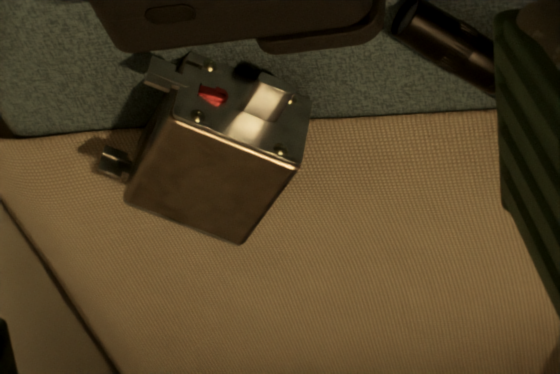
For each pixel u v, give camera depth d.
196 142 0.412
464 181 0.456
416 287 0.515
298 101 0.430
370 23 0.331
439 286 0.512
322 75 0.424
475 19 0.395
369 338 0.551
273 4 0.327
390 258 0.500
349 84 0.426
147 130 0.444
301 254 0.506
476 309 0.522
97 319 0.568
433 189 0.462
